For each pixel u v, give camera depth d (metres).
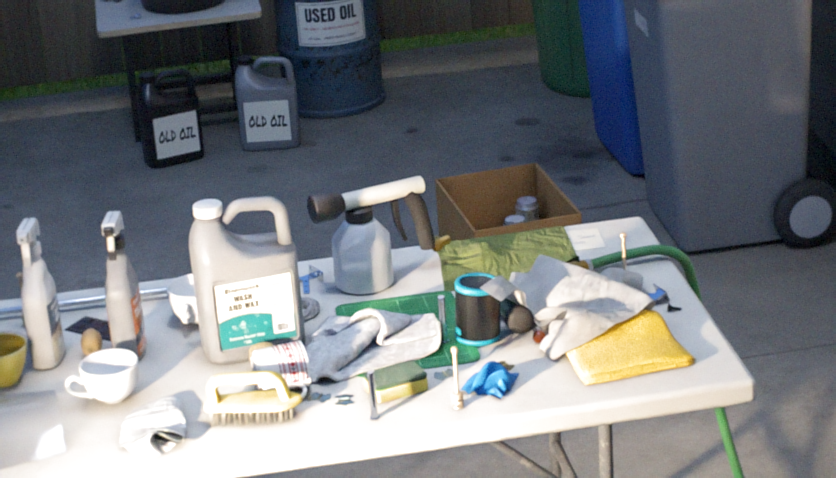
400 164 6.426
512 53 7.345
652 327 3.544
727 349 3.502
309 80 6.823
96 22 6.656
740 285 5.441
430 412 3.376
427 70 7.238
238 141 6.721
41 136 6.912
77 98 7.248
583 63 6.801
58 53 7.310
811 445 4.633
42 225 6.181
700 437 4.710
